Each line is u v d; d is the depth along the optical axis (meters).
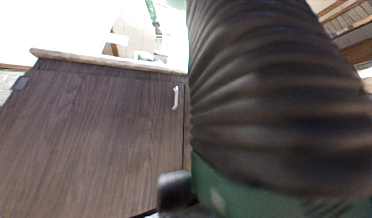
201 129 0.301
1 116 0.370
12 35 0.776
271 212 0.143
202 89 0.317
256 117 0.154
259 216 0.141
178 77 0.739
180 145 0.575
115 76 0.578
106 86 0.529
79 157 0.411
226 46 0.237
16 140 0.365
